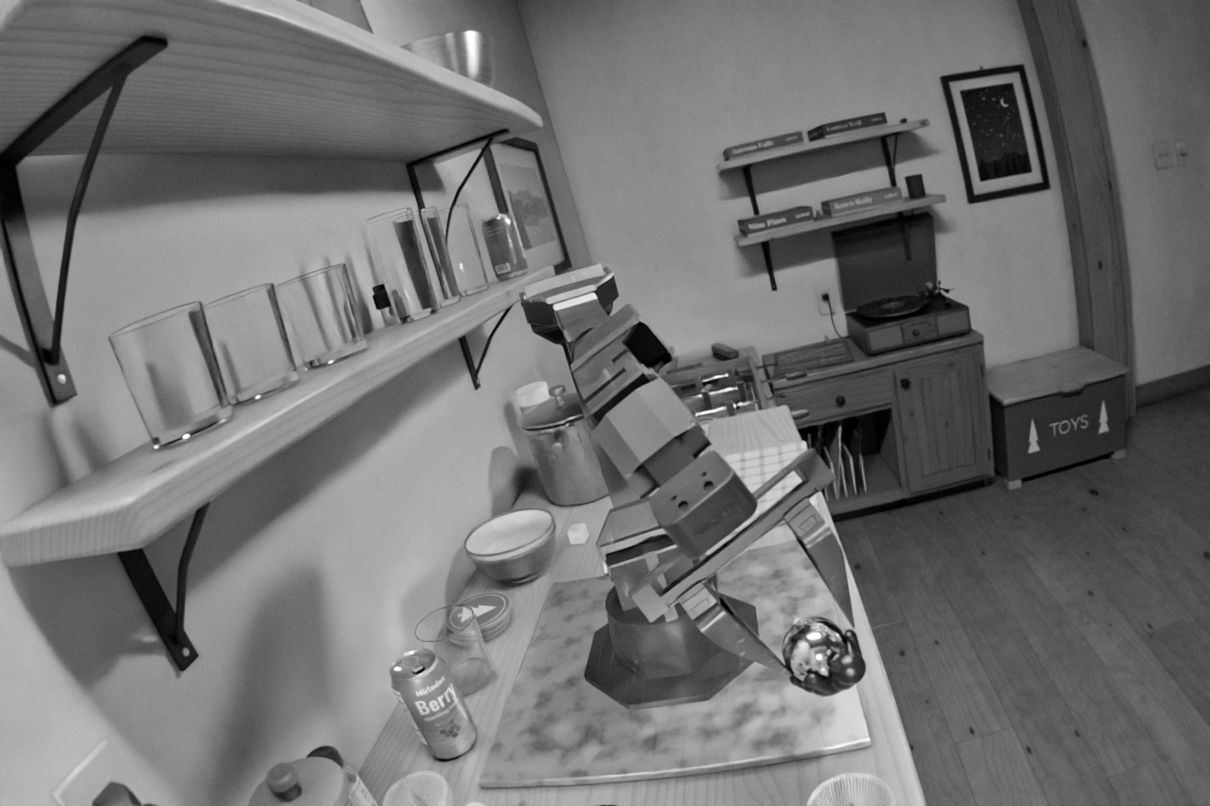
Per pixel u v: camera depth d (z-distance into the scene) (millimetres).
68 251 384
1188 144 2198
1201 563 1530
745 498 323
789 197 2626
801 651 393
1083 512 2060
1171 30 2047
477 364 1333
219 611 545
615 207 2746
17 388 382
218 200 658
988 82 2324
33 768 307
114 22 286
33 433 391
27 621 347
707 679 658
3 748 290
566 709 683
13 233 383
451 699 647
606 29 2523
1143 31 2089
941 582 2027
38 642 351
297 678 622
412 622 875
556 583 965
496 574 983
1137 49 2125
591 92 2613
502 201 1679
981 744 1349
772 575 826
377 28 1148
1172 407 2458
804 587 779
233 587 572
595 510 1208
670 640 667
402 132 901
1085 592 1685
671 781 556
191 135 551
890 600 2038
